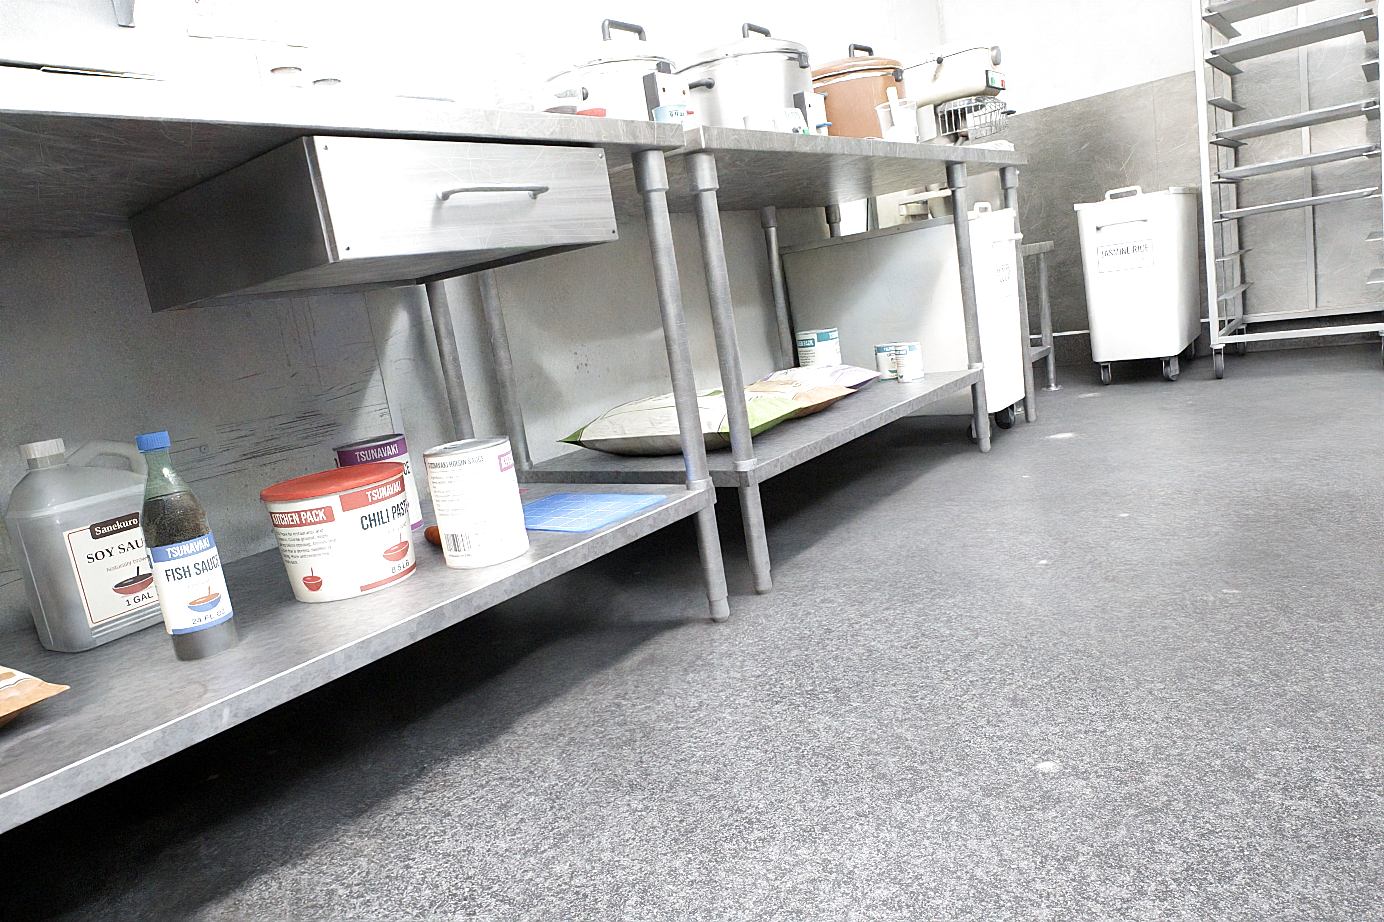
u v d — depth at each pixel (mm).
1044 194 4217
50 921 1066
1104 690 1211
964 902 857
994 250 2763
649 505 1561
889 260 2874
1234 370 3478
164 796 1340
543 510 1653
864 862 938
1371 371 3043
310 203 1070
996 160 2740
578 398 2415
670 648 1599
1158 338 3393
